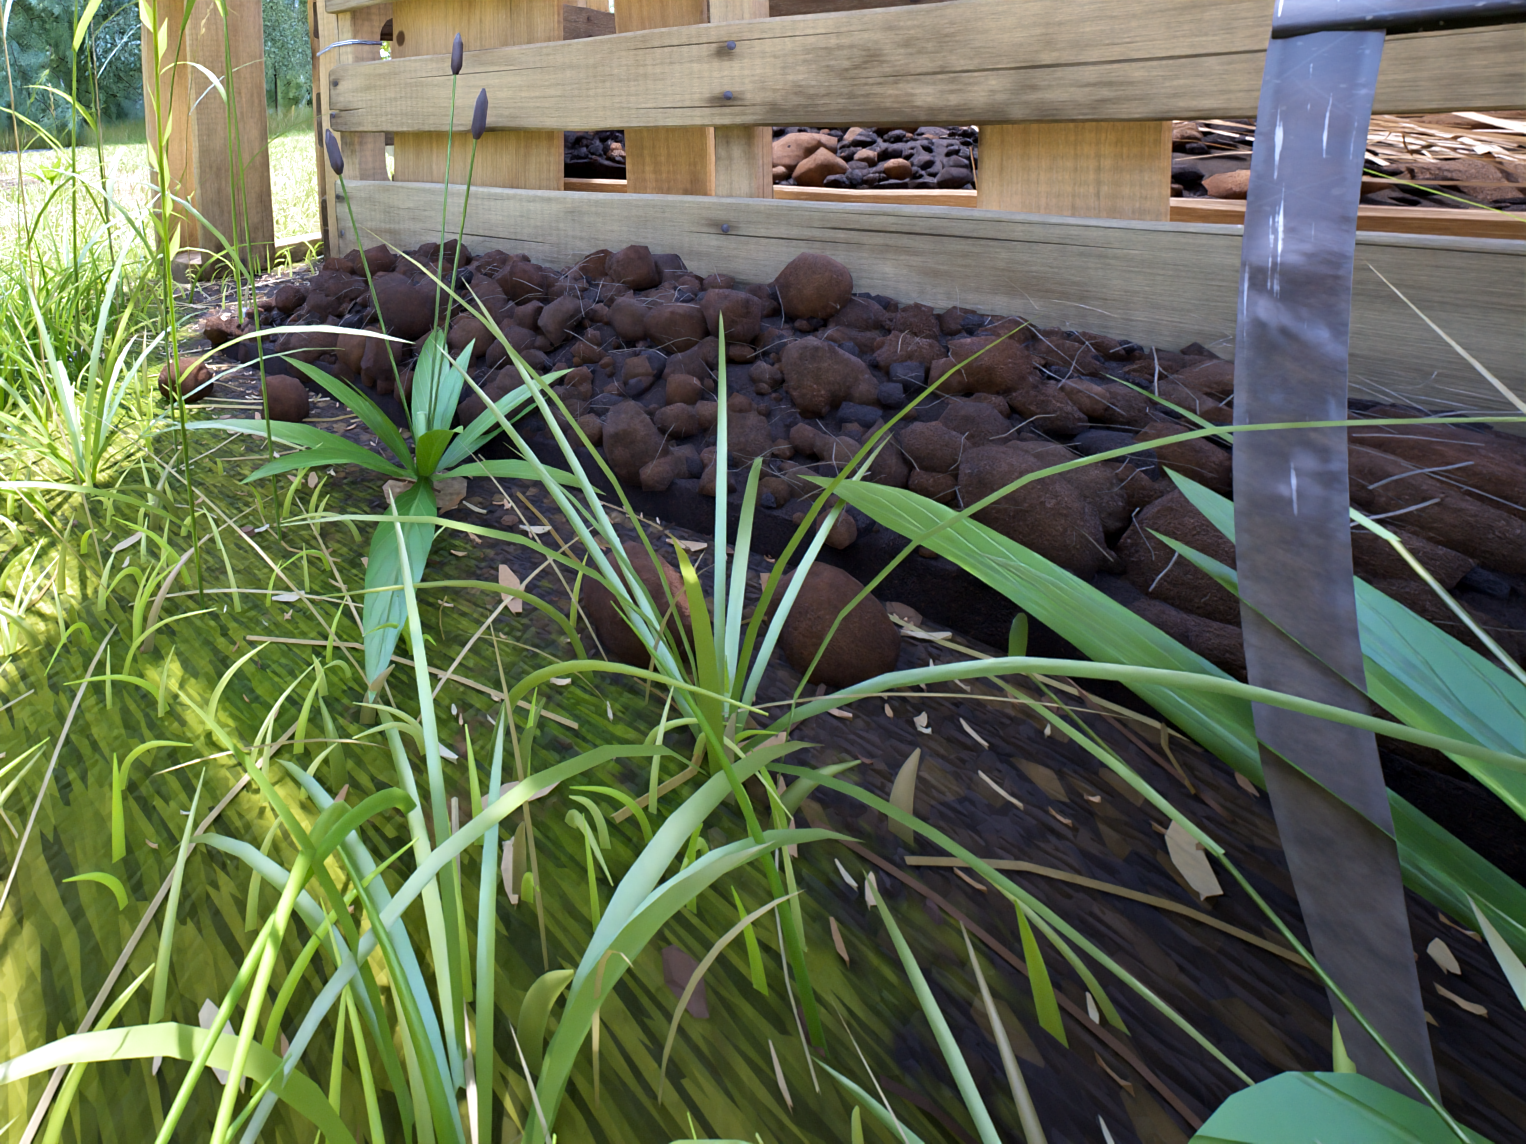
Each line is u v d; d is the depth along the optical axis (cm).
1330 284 20.1
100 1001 19.0
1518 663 25.1
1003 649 28.5
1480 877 18.5
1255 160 21.4
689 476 39.1
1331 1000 17.9
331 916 18.1
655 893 17.3
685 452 38.5
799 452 37.9
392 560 33.9
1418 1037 17.4
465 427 48.2
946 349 39.9
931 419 36.2
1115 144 40.8
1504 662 17.8
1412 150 62.3
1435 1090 17.2
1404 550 19.2
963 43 42.8
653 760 22.9
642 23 65.8
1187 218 43.6
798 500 33.0
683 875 17.5
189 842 20.9
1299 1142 14.2
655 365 46.7
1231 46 35.5
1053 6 39.6
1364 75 20.3
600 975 14.0
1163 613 25.9
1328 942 18.0
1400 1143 14.5
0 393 56.1
